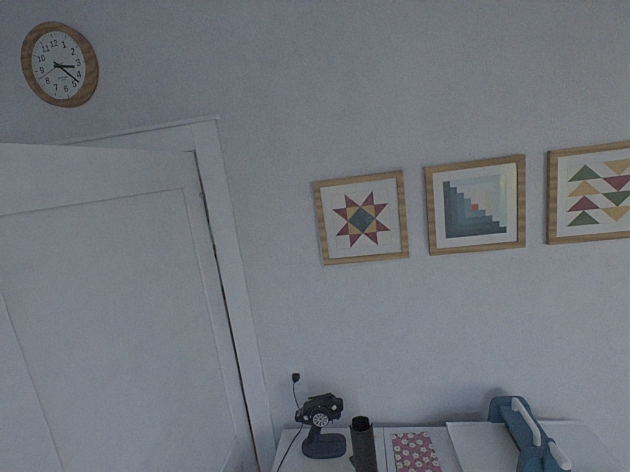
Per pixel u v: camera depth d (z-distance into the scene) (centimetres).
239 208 121.9
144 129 116.5
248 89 112.1
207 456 108.6
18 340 54.7
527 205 108.7
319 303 126.1
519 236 109.1
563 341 117.1
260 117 113.7
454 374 125.3
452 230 112.3
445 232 112.7
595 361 117.2
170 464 89.7
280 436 142.2
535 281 113.8
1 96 124.3
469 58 101.6
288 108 111.8
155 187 94.0
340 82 107.9
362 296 123.2
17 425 52.2
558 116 101.9
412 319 122.7
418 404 130.1
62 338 62.5
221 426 120.0
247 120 114.4
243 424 136.2
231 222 121.5
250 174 118.5
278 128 113.7
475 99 103.8
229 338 131.6
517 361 121.0
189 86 114.5
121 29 113.2
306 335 129.8
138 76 116.0
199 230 116.6
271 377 136.2
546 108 101.9
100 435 68.6
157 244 94.1
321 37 105.7
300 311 127.9
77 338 65.6
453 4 99.0
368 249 117.5
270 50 108.5
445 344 123.2
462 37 100.6
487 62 101.2
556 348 118.0
